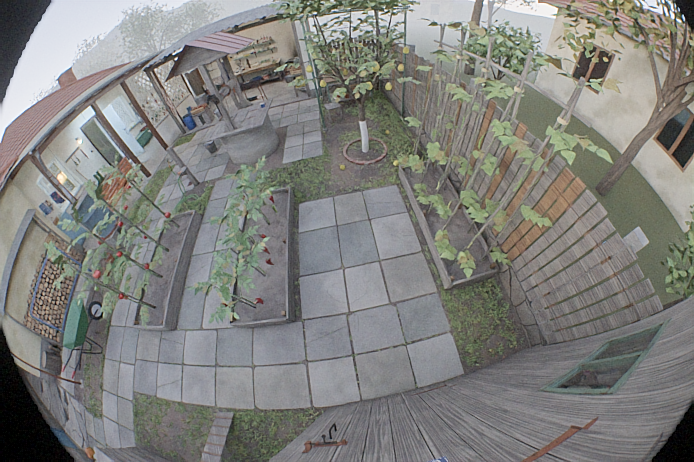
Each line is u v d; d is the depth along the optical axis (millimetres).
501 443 384
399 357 1799
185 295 2273
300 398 1605
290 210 2830
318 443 685
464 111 2223
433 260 2386
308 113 4914
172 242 2660
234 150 3528
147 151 5253
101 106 3657
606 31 1417
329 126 4398
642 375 243
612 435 142
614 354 691
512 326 1816
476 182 2349
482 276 2046
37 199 1700
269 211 2861
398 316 2045
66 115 1528
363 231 2704
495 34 2966
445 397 1079
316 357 1844
